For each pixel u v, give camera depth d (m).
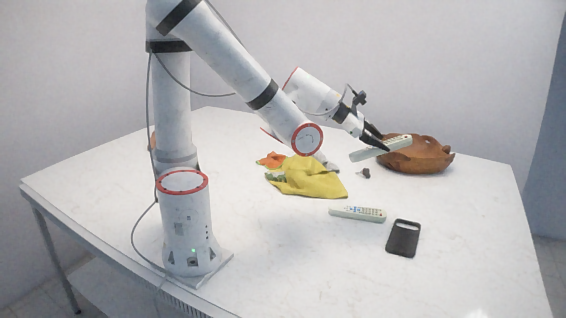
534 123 1.502
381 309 0.679
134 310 1.270
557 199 2.026
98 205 1.013
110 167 1.284
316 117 2.103
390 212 1.059
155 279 0.740
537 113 1.478
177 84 0.739
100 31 1.681
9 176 1.340
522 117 1.528
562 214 2.033
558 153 1.940
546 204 2.080
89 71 1.687
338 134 1.751
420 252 0.865
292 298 0.713
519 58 1.442
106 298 1.305
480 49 1.531
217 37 0.610
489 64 1.533
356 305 0.693
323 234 0.945
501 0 1.388
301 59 2.019
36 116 1.435
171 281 0.736
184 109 0.774
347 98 1.971
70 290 1.374
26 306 1.397
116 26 1.774
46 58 1.413
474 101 1.636
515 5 1.361
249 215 1.023
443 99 1.715
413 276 0.776
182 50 0.707
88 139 1.783
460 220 1.009
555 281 1.686
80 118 1.703
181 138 0.790
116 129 1.966
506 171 1.378
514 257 0.811
